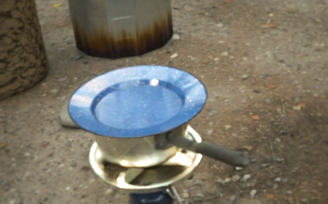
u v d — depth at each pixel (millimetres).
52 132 1540
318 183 1217
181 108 877
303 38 2030
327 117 1481
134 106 903
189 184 1264
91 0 1876
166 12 2030
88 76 1875
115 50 1967
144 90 955
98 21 1916
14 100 1753
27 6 1718
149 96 932
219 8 2427
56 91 1789
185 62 1909
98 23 1921
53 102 1719
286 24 2173
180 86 931
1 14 1627
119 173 908
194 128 1493
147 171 919
